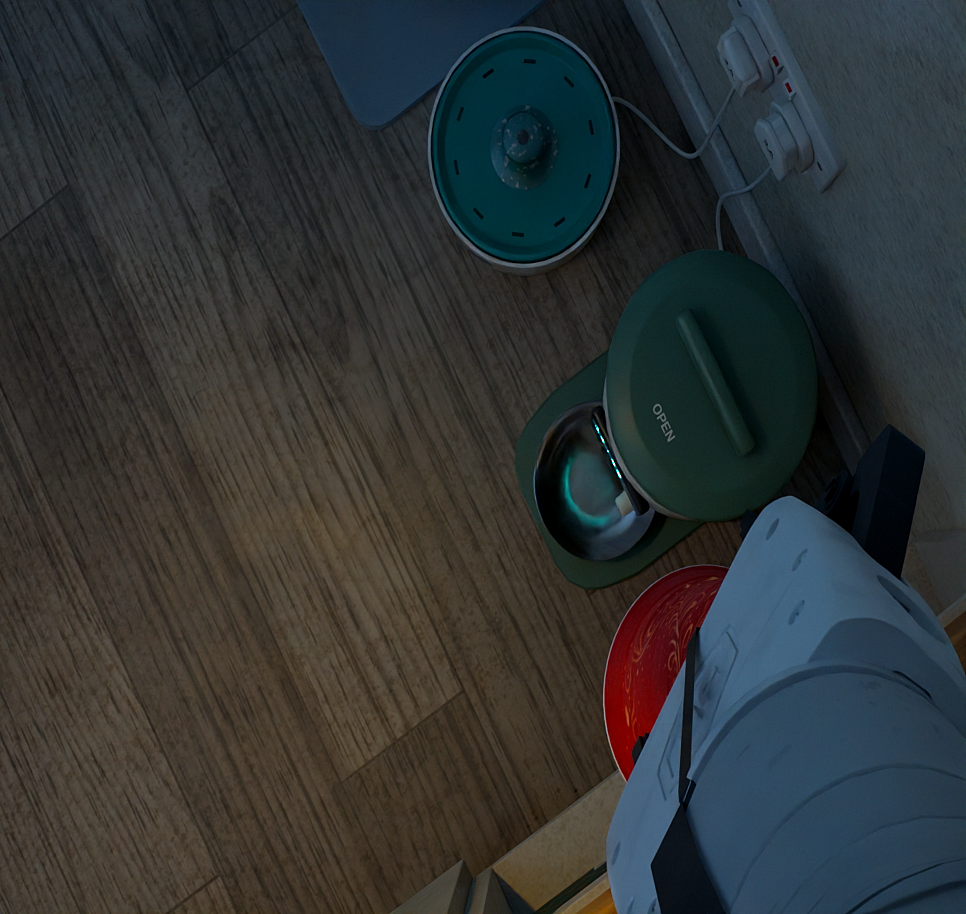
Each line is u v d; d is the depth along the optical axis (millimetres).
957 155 999
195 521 1739
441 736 1720
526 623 1720
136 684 1735
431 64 1742
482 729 1718
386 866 1717
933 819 286
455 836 1715
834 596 384
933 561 1489
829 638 375
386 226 1740
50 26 1765
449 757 1719
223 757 1729
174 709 1733
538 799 1713
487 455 1727
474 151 1658
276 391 1739
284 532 1734
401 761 1721
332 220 1743
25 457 1749
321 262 1742
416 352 1734
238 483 1738
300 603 1731
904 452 456
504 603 1722
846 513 472
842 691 352
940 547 1436
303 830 1722
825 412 1693
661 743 455
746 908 307
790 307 1412
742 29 1287
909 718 336
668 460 1408
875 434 1585
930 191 1083
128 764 1733
